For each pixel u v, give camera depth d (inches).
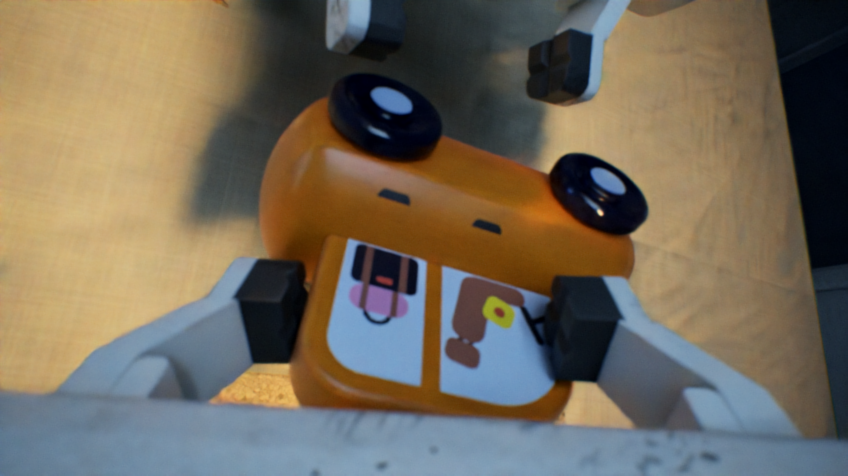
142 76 9.52
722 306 17.51
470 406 3.44
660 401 3.18
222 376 3.54
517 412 3.56
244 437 2.04
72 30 9.10
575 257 4.46
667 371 3.07
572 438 2.11
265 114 10.60
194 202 9.47
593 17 5.45
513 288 4.48
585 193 4.37
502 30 15.04
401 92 4.42
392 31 4.17
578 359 3.62
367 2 4.01
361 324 3.57
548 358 4.05
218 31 10.50
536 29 15.87
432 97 13.04
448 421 2.19
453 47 13.84
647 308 15.44
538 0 16.27
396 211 4.07
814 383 19.47
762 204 20.70
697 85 20.27
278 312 3.50
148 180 9.16
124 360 2.80
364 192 3.98
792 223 21.67
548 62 5.52
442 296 4.07
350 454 1.98
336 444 2.02
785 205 21.73
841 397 38.44
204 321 3.22
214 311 3.28
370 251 4.12
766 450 2.09
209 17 10.47
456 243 4.24
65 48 8.97
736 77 22.21
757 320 18.45
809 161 90.37
